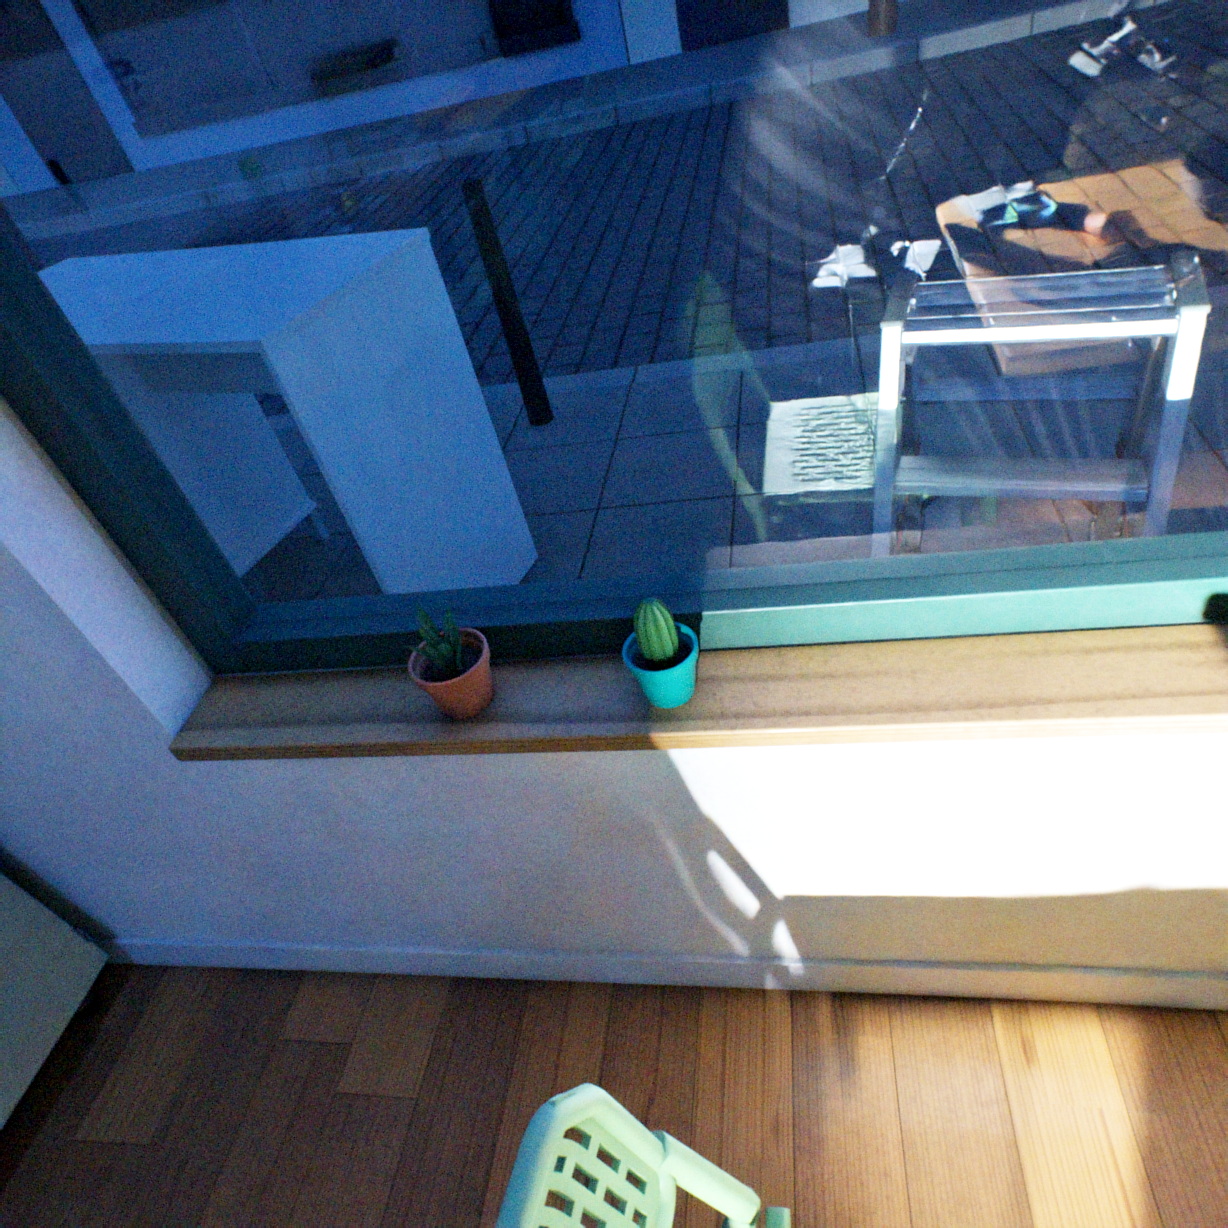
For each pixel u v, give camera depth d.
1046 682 0.867
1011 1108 1.150
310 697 1.089
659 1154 0.670
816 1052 1.251
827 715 0.894
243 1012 1.491
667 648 0.902
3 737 1.139
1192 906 1.048
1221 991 1.153
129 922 1.509
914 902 1.126
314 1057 1.403
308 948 1.458
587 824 1.098
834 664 0.946
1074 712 0.833
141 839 1.289
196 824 1.235
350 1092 1.347
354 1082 1.358
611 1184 0.616
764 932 1.234
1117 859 1.003
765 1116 1.201
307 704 1.080
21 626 0.971
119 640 1.014
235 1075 1.408
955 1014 1.251
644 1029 1.327
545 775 1.036
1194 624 0.888
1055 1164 1.096
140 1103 1.407
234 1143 1.327
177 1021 1.505
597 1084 1.280
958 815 0.984
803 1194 1.125
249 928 1.461
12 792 1.239
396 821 1.156
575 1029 1.349
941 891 1.099
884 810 0.996
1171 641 0.874
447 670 0.973
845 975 1.268
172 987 1.559
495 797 1.083
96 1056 1.488
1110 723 0.822
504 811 1.103
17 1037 1.348
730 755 0.963
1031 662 0.891
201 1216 1.260
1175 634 0.880
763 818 1.039
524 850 1.163
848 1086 1.209
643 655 0.926
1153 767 0.886
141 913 1.476
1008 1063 1.190
